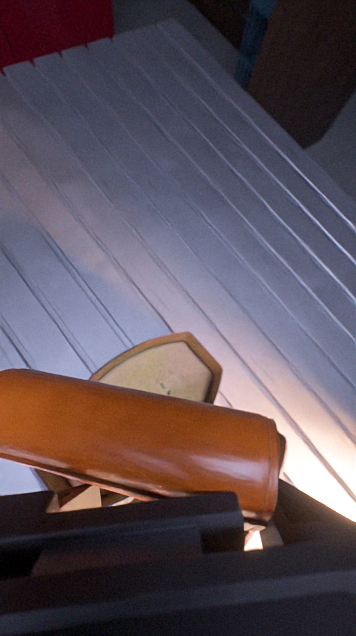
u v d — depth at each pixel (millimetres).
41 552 68
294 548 61
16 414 94
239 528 73
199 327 408
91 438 88
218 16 1733
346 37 1018
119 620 54
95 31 1116
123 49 561
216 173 502
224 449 83
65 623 54
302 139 1495
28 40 1004
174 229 461
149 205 458
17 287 383
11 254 407
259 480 79
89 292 409
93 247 419
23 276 401
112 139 487
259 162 529
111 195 452
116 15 1717
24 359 362
